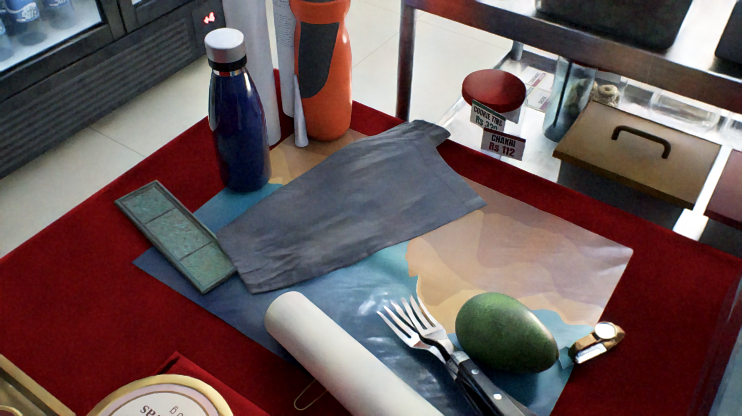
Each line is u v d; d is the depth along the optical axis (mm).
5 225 1770
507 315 605
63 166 1945
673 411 614
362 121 929
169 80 2276
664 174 981
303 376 635
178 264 726
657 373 643
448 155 877
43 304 693
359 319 683
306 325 604
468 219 790
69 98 1870
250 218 762
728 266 743
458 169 857
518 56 1446
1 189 1871
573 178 1050
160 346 658
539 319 624
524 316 609
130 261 737
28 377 597
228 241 744
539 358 600
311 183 808
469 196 816
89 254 744
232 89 717
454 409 611
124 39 1951
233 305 691
